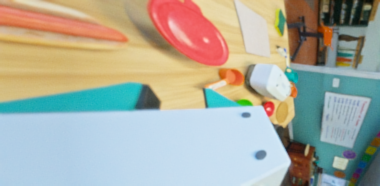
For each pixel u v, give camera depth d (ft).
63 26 0.680
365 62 14.068
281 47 2.143
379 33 12.305
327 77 6.540
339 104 7.291
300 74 6.869
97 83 0.800
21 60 0.697
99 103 0.227
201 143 0.177
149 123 0.177
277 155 0.208
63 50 0.740
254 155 0.191
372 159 9.495
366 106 6.885
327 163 11.613
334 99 7.180
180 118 0.195
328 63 15.238
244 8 1.472
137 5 0.871
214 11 1.203
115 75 0.831
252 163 0.181
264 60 1.933
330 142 9.600
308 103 7.938
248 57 1.622
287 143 10.421
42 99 0.214
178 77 1.032
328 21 12.763
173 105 1.035
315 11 11.227
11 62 0.688
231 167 0.166
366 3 11.148
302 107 8.283
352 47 13.552
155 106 0.287
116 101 0.237
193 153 0.164
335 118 8.015
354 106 7.094
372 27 12.185
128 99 0.246
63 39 0.696
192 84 1.113
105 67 0.808
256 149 0.201
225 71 1.265
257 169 0.177
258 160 0.188
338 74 6.236
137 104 0.248
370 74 5.829
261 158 0.187
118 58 0.832
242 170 0.168
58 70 0.738
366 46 13.166
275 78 1.540
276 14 2.015
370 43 12.930
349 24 11.794
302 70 6.695
